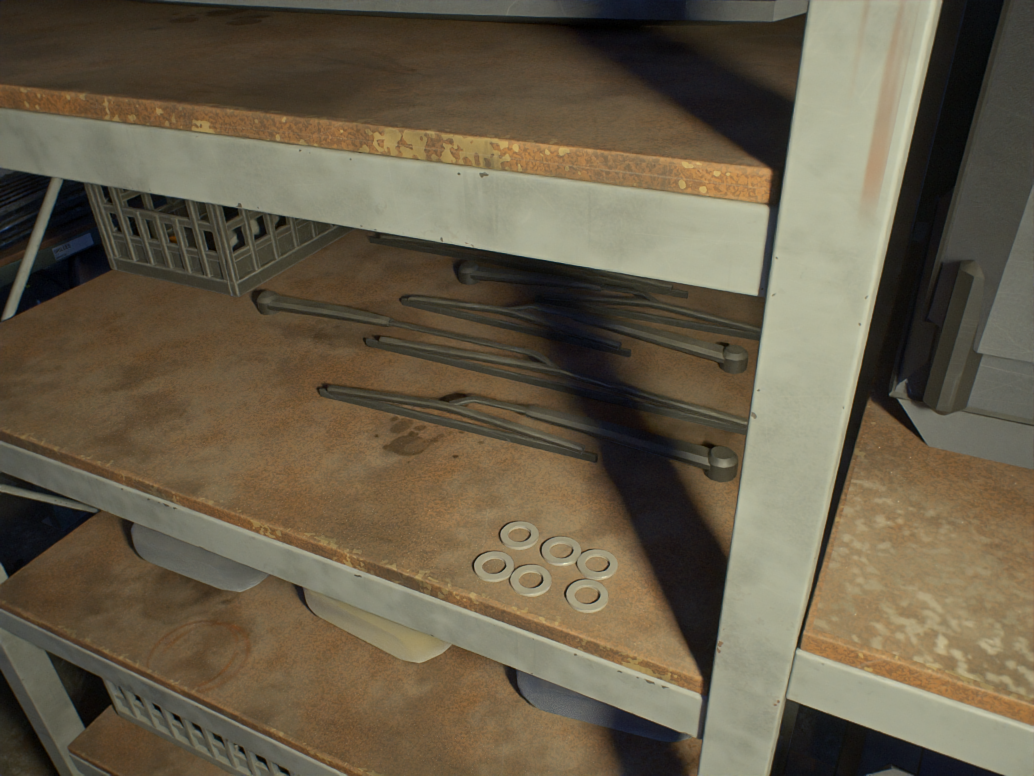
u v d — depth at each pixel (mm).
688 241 440
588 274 1180
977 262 573
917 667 519
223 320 1118
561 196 460
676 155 427
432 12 705
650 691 642
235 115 537
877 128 364
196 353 1045
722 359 963
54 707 1364
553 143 452
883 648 532
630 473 816
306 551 765
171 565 1197
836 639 539
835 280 407
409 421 904
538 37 715
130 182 612
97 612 1169
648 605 673
